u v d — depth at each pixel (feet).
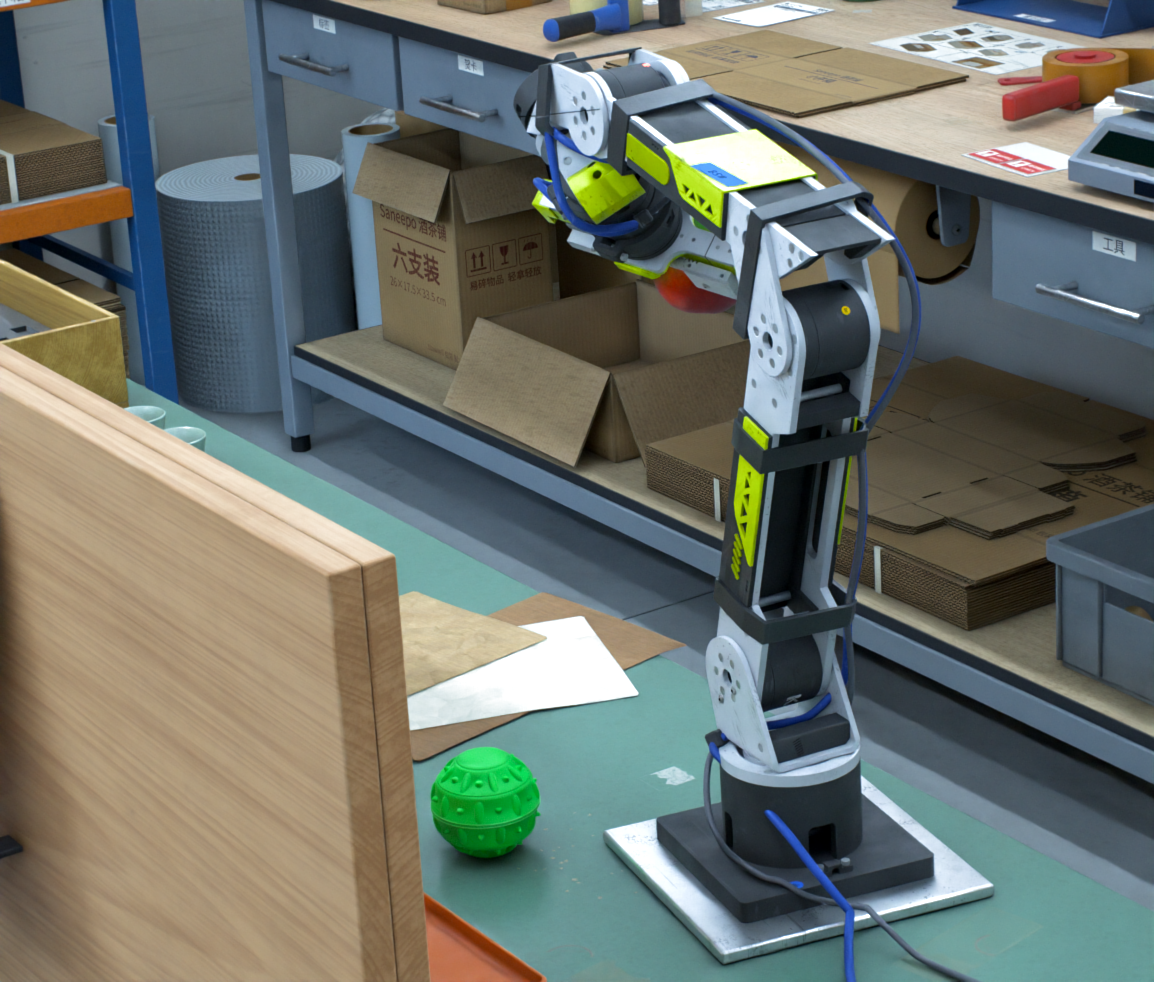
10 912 6.045
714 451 14.587
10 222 16.619
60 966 5.875
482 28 14.882
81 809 5.579
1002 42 13.934
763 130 12.885
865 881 6.637
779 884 6.590
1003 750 13.396
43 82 18.471
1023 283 11.870
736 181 6.290
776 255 6.139
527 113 6.999
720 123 6.570
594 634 8.142
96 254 18.961
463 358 16.051
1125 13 13.952
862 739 13.580
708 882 6.693
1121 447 14.208
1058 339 15.685
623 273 17.250
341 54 16.004
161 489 4.930
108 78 18.702
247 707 4.852
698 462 14.453
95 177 17.047
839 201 6.204
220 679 4.914
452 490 16.879
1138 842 12.515
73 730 5.518
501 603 8.404
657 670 7.917
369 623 4.562
